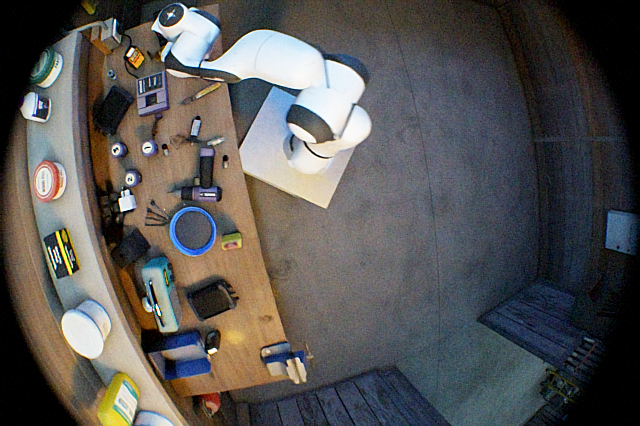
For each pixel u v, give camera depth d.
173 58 0.571
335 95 0.543
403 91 2.124
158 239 1.002
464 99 2.291
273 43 0.487
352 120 0.628
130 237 0.867
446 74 2.213
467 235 2.464
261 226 1.979
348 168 2.086
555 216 2.536
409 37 2.081
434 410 1.738
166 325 0.897
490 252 2.588
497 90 2.400
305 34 1.871
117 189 0.932
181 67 0.578
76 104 0.500
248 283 1.116
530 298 2.628
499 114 2.432
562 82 1.931
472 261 2.527
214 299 1.034
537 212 2.772
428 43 2.134
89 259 0.539
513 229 2.659
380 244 2.229
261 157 1.207
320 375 2.258
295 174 1.253
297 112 0.547
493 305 2.729
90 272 0.542
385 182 2.174
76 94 0.495
